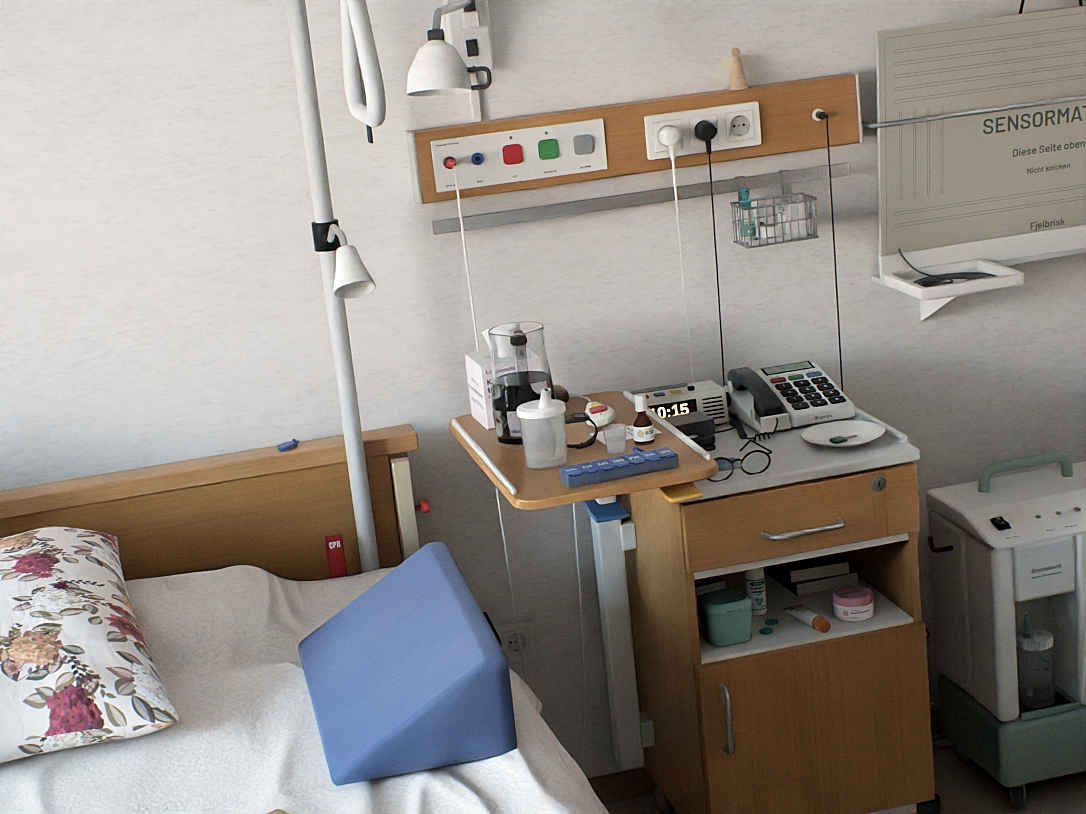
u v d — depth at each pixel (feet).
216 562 11.472
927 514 13.020
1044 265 12.810
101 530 11.260
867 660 11.190
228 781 8.530
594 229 11.998
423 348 11.905
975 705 12.281
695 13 11.843
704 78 11.950
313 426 11.847
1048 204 12.598
